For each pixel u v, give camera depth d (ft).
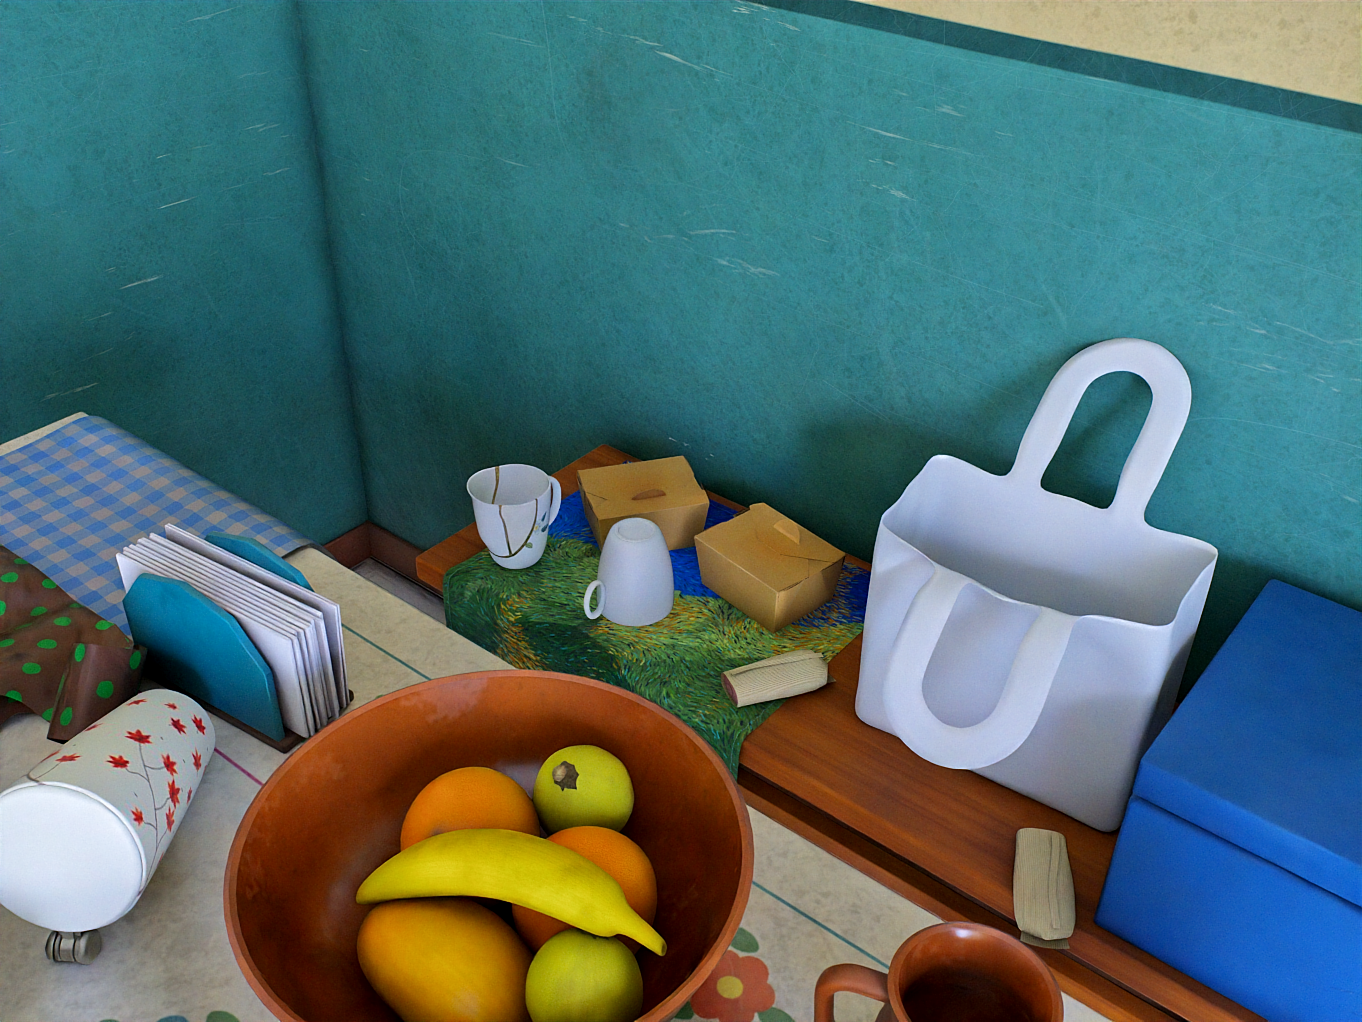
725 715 4.289
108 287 5.580
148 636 2.799
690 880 2.321
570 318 5.560
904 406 4.657
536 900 2.045
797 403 4.967
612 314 5.388
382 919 2.158
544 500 4.761
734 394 5.152
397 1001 2.068
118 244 5.543
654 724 2.441
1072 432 4.276
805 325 4.779
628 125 4.893
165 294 5.807
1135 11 3.584
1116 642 3.560
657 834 2.421
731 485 5.387
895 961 1.966
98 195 5.394
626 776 2.385
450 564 4.943
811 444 5.013
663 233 5.018
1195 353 3.898
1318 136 3.433
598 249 5.275
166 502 3.435
